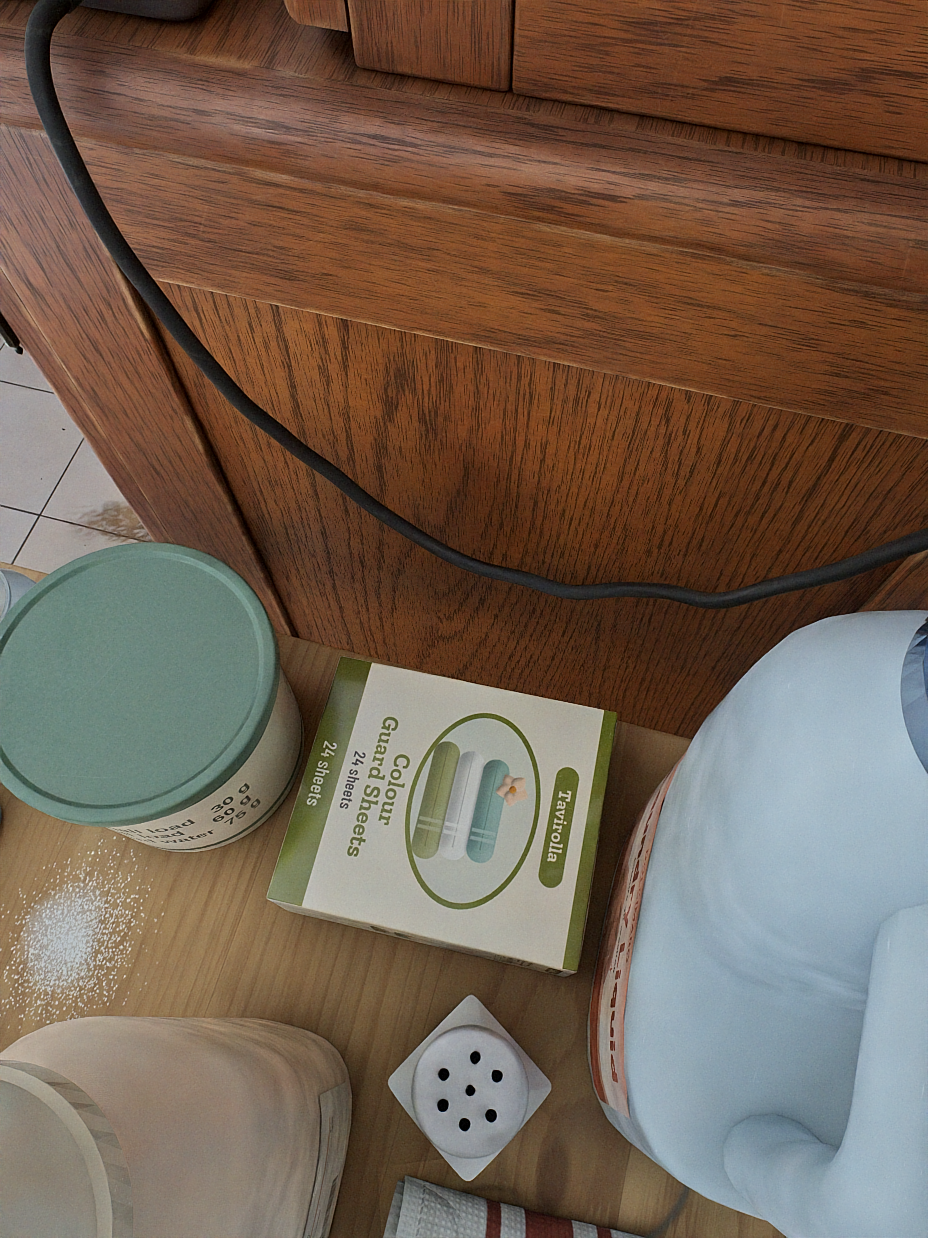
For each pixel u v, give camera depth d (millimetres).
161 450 466
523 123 244
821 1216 188
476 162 243
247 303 350
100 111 260
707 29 218
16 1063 159
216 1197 186
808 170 234
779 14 211
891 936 185
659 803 319
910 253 229
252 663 344
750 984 260
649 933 276
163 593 357
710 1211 351
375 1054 376
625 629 519
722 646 504
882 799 181
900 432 307
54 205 322
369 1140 363
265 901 404
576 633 542
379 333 344
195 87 253
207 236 314
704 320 286
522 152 240
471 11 230
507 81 245
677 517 401
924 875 179
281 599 628
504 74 243
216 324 368
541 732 391
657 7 217
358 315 330
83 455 1247
